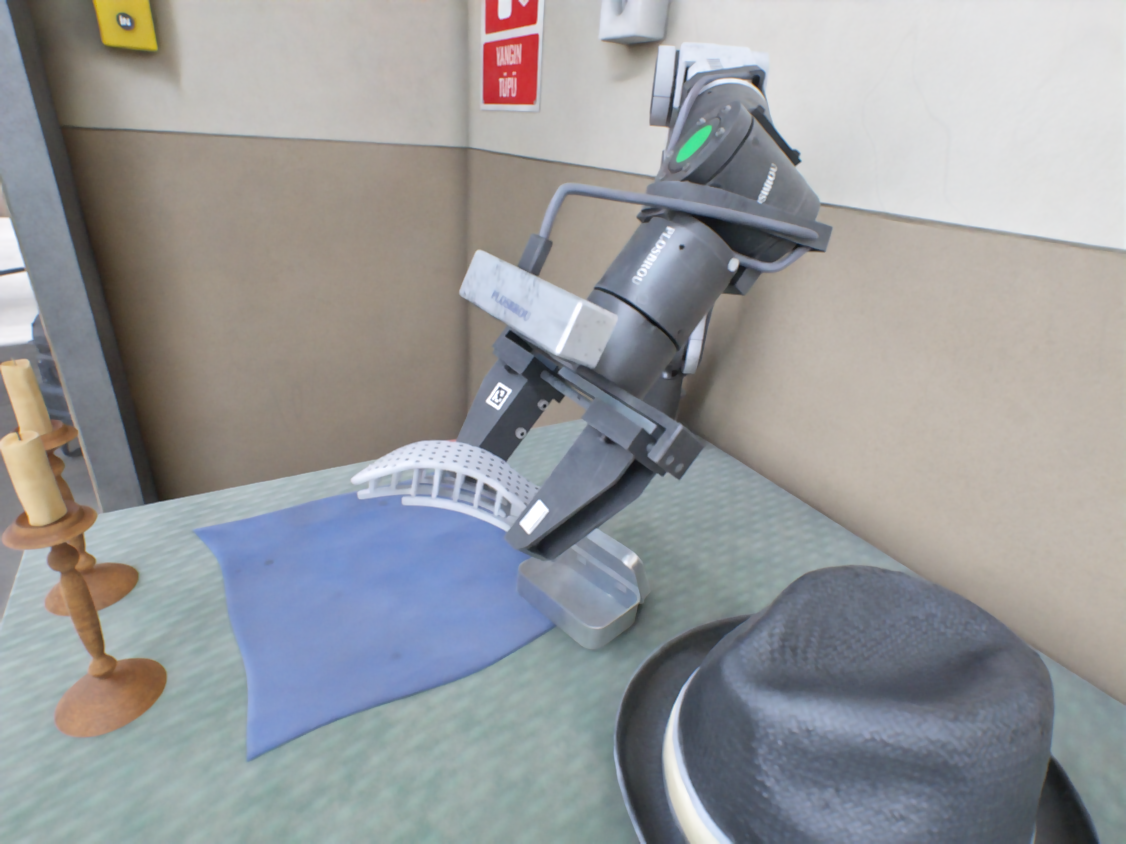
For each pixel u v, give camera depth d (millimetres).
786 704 283
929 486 545
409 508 595
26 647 418
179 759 354
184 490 1292
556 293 252
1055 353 447
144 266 1096
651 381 315
